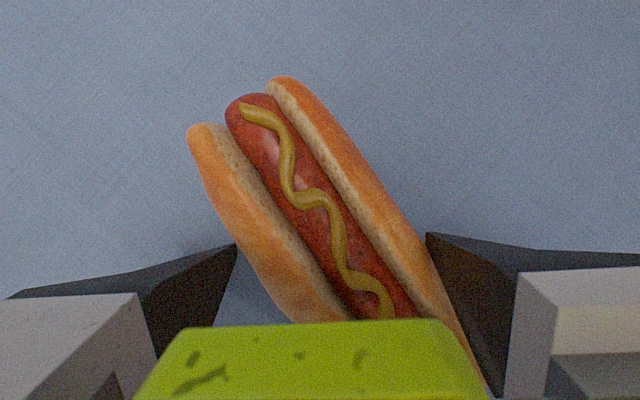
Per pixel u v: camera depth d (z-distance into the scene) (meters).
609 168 0.154
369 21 0.156
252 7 0.156
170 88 0.152
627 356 0.050
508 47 0.157
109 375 0.055
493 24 0.157
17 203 0.148
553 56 0.157
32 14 0.153
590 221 0.152
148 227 0.148
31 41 0.153
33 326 0.056
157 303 0.071
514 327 0.062
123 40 0.153
